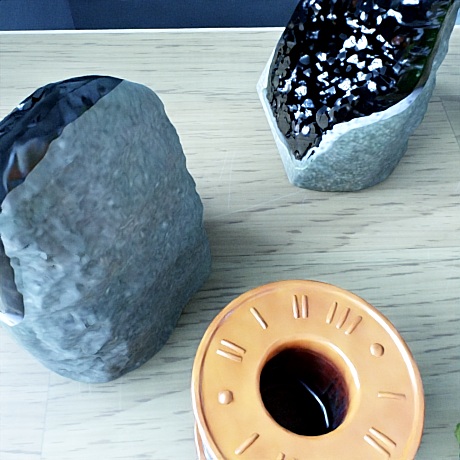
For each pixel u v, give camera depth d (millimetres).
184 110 262
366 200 236
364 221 230
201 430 128
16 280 124
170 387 188
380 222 230
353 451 128
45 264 121
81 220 123
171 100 265
